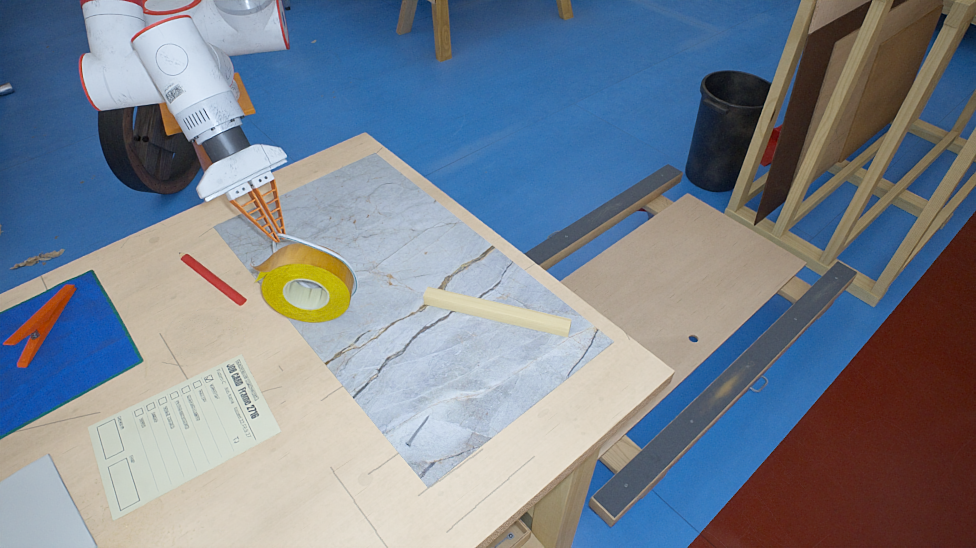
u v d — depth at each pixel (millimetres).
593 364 849
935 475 1570
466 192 2388
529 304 921
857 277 2019
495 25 3452
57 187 2401
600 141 2642
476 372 834
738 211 2252
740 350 1860
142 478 723
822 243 2201
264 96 2892
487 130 2694
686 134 2688
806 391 1756
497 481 728
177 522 688
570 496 1055
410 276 959
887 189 2358
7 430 763
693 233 2033
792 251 2128
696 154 2346
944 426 1673
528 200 2356
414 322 895
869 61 2160
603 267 1918
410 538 680
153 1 1128
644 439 1649
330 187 1115
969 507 1507
